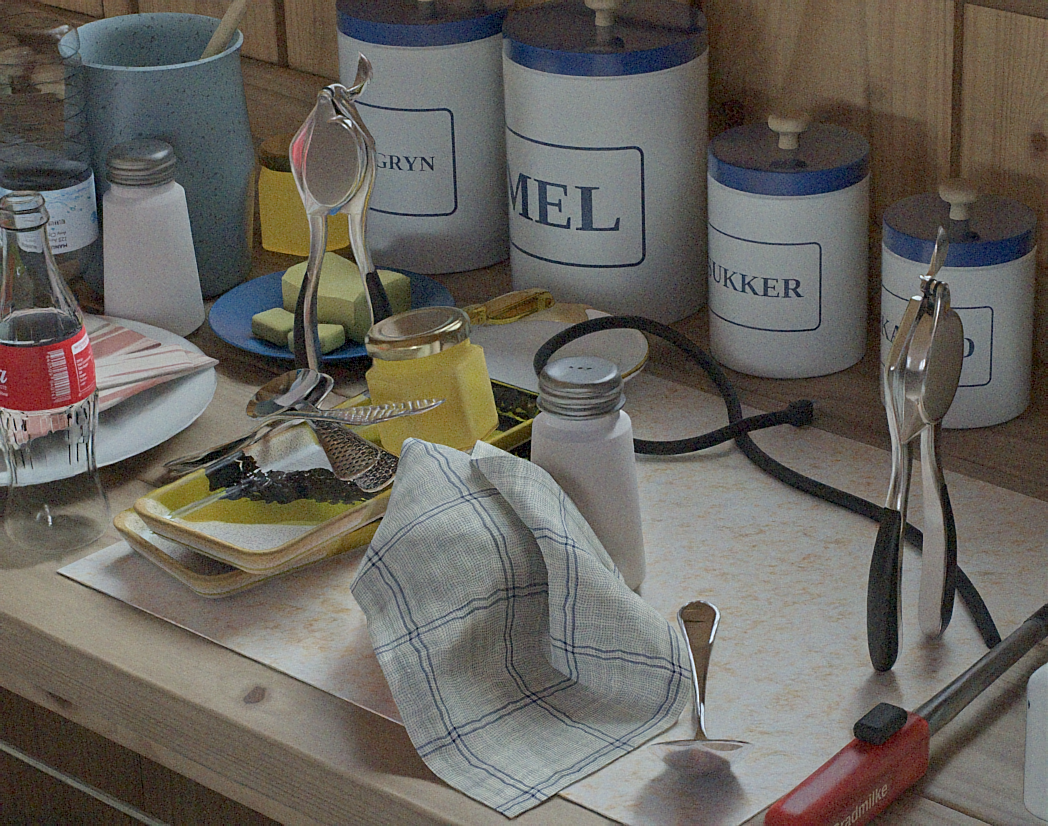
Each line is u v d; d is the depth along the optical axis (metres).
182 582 1.418
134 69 1.691
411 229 1.779
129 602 1.413
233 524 1.433
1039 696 1.168
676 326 1.707
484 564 1.303
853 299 1.628
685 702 1.296
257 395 1.562
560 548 1.306
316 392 1.543
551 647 1.321
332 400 1.626
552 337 1.619
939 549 1.335
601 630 1.304
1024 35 1.601
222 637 1.378
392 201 1.776
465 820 1.231
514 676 1.313
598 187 1.663
